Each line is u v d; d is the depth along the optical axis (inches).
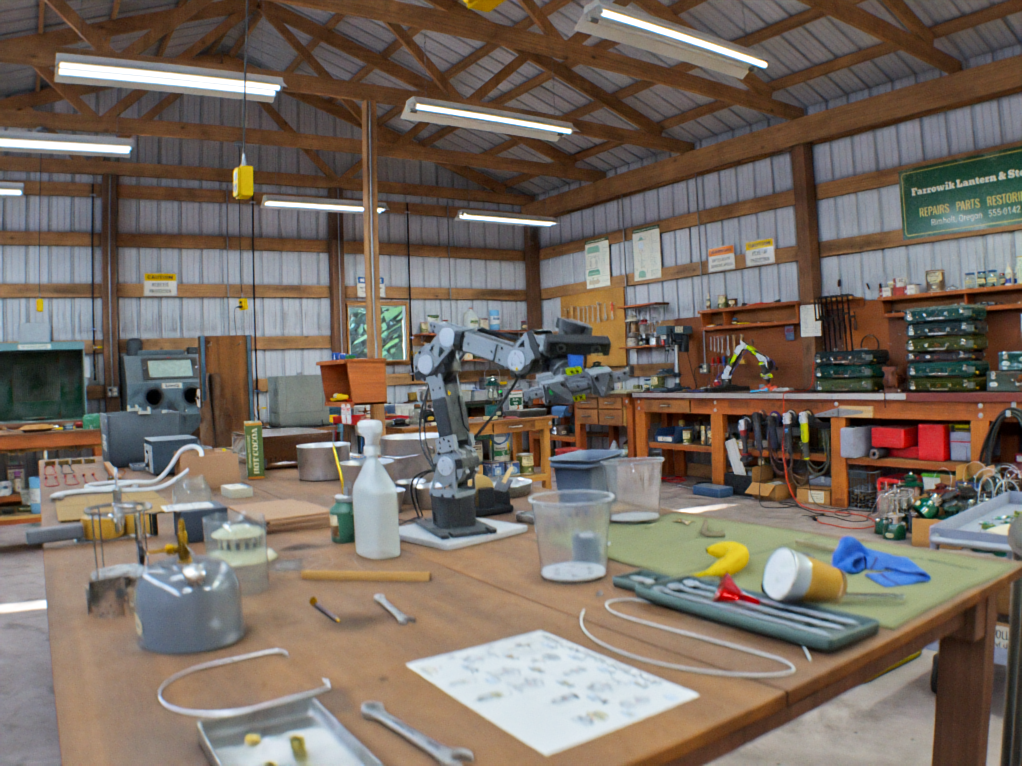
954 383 208.28
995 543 90.72
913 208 239.61
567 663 37.03
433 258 385.90
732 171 304.74
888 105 237.10
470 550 62.37
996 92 207.67
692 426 329.22
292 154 344.94
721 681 33.66
